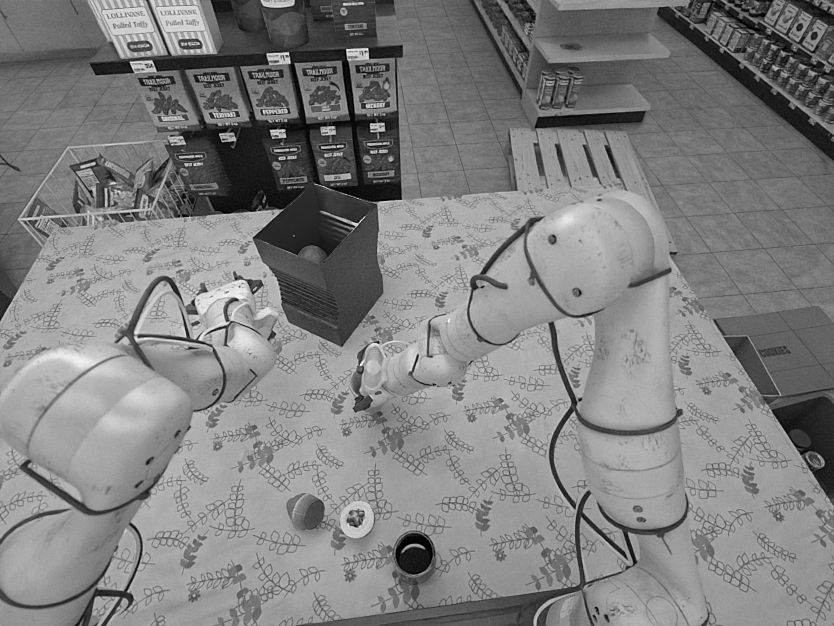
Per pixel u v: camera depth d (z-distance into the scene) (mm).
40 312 1196
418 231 1385
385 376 769
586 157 3084
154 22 1140
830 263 2440
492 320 462
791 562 815
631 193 373
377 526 861
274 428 987
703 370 1070
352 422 994
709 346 1113
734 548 831
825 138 3091
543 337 1134
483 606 744
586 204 356
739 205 2754
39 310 1200
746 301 2276
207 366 472
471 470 926
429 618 736
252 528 859
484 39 4355
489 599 751
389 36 1267
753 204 2759
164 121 1471
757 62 3601
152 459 305
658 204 2763
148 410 301
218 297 797
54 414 282
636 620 453
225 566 819
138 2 1101
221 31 1302
